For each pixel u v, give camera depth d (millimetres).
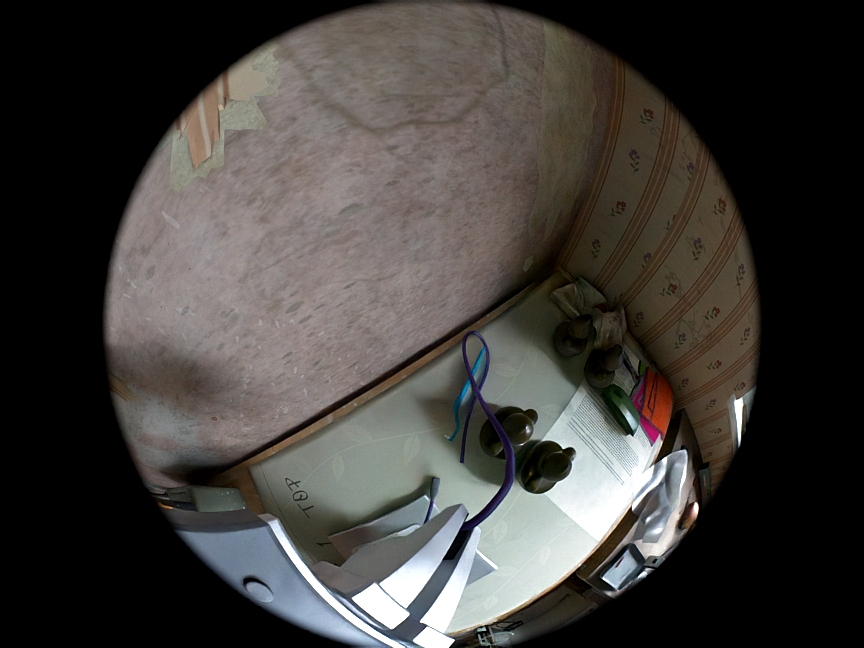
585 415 271
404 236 171
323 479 231
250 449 239
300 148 68
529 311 397
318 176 90
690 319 183
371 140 90
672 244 177
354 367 276
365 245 153
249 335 130
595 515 157
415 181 133
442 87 72
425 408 301
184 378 86
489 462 250
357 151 91
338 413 295
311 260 131
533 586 90
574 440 250
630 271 315
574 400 289
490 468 244
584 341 309
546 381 314
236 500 143
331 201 109
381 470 247
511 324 381
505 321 385
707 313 127
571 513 175
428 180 138
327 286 158
